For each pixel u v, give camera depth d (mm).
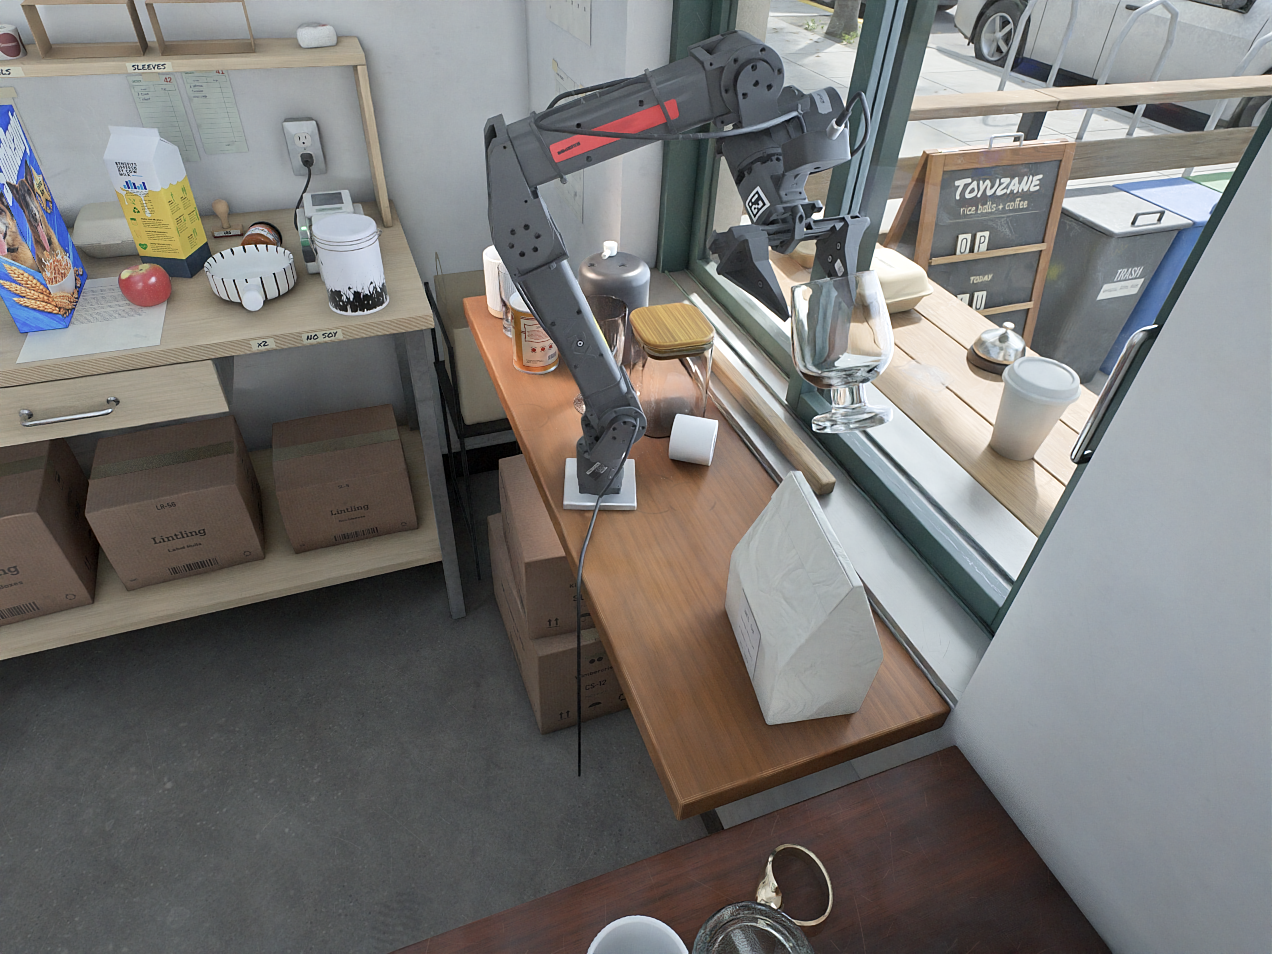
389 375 2160
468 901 1499
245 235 1535
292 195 1787
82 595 1682
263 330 1370
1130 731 580
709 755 722
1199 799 537
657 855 679
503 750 1746
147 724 1757
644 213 1415
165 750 1711
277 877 1518
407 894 1504
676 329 1018
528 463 1077
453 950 615
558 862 1563
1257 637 478
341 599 2060
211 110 1627
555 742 1767
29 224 1271
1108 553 567
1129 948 622
